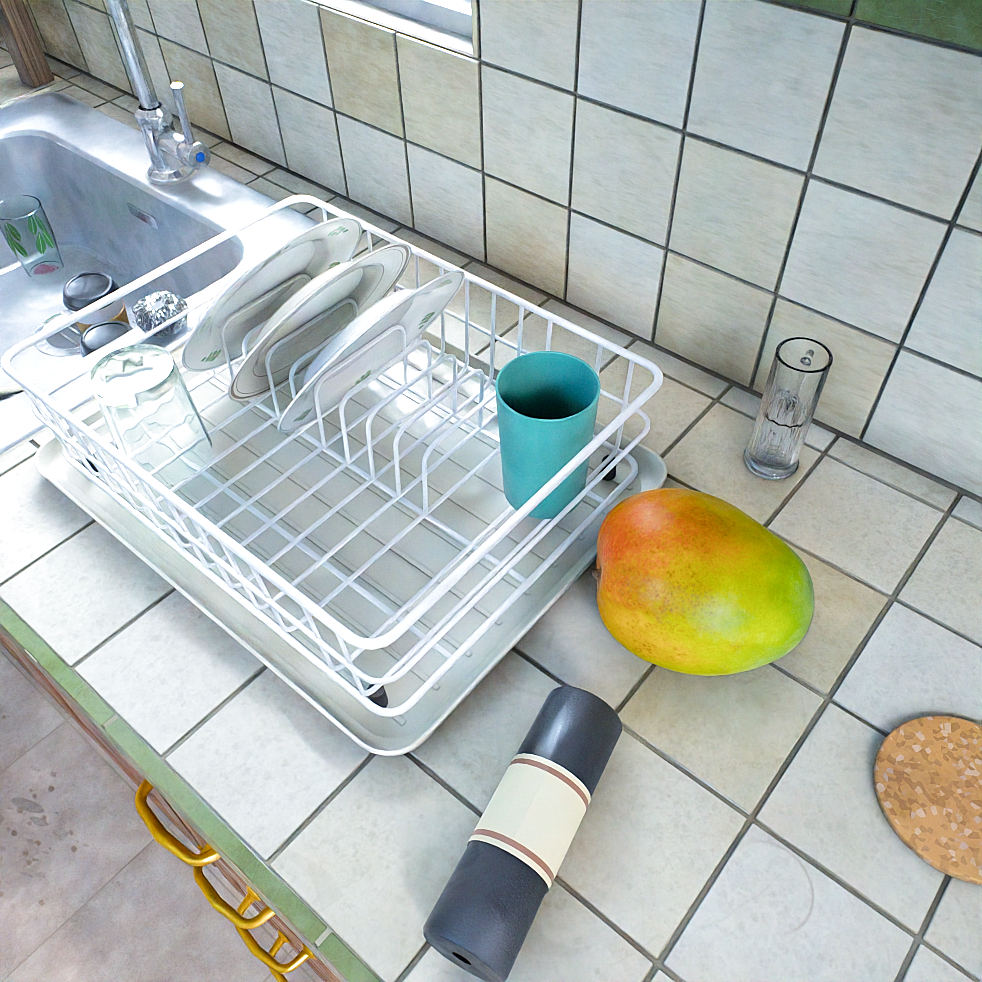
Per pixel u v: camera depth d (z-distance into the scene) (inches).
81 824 58.04
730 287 30.57
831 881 21.27
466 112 33.78
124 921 54.06
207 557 27.81
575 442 24.84
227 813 22.56
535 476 25.74
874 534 28.25
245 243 39.63
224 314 29.38
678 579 22.12
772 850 21.76
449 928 18.74
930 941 20.38
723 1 24.89
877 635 25.76
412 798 22.75
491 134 33.61
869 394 29.47
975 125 22.60
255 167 44.29
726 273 30.50
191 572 27.43
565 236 34.25
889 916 20.81
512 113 32.32
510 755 23.47
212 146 45.86
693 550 22.31
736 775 23.03
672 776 23.03
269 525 27.51
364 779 23.10
